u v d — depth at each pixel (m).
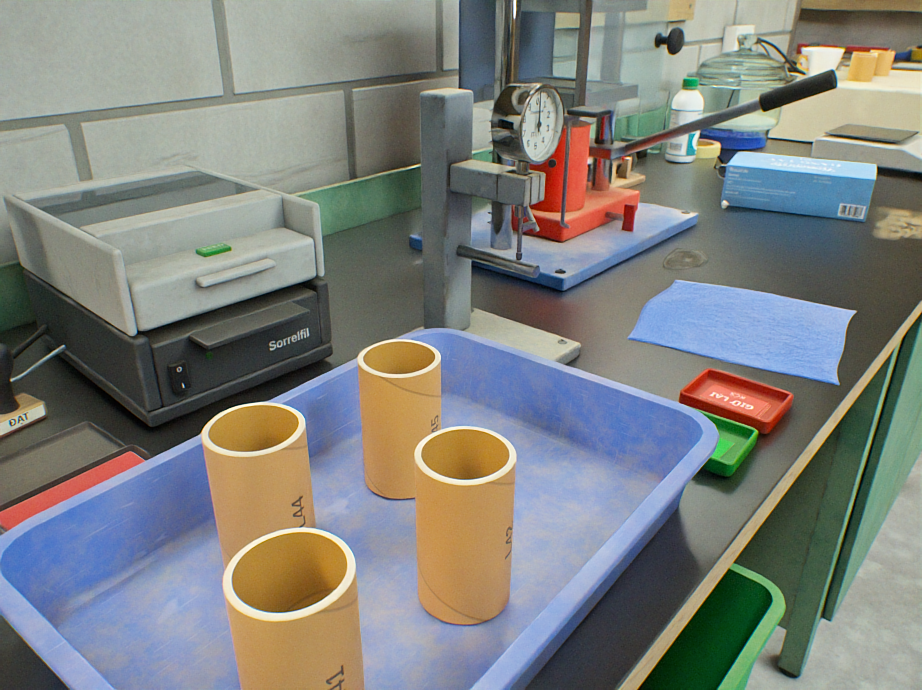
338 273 0.960
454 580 0.414
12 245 0.800
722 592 1.123
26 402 0.631
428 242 0.714
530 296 0.891
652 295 0.895
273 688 0.321
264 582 0.354
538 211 1.042
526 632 0.353
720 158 1.534
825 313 0.846
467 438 0.434
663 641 0.447
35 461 0.576
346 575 0.325
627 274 0.960
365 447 0.531
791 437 0.615
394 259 1.009
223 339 0.602
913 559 1.641
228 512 0.428
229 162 0.972
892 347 0.831
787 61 1.974
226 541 0.441
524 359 0.612
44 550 0.426
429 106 0.657
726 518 0.522
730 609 1.122
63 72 0.790
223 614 0.438
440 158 0.669
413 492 0.532
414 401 0.500
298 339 0.696
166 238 0.626
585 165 1.029
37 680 0.399
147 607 0.442
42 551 0.425
